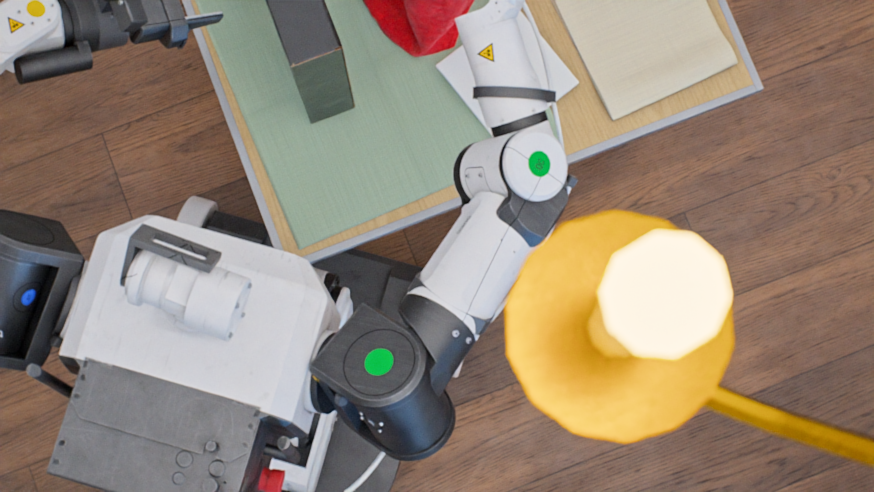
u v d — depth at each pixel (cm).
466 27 162.5
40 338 158.6
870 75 296.5
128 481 150.1
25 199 293.4
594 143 217.1
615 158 294.2
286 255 159.1
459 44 219.3
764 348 288.7
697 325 39.1
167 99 296.2
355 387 150.8
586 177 293.7
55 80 296.8
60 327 157.4
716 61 217.4
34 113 295.9
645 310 39.1
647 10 219.6
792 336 289.0
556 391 51.2
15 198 293.4
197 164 294.3
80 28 185.9
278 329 153.7
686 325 38.8
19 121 295.6
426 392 153.1
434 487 285.1
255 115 217.8
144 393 152.0
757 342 288.9
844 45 297.4
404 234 292.1
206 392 152.1
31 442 286.5
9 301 155.1
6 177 294.0
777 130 294.9
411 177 216.4
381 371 151.0
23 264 154.0
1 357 157.3
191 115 295.7
